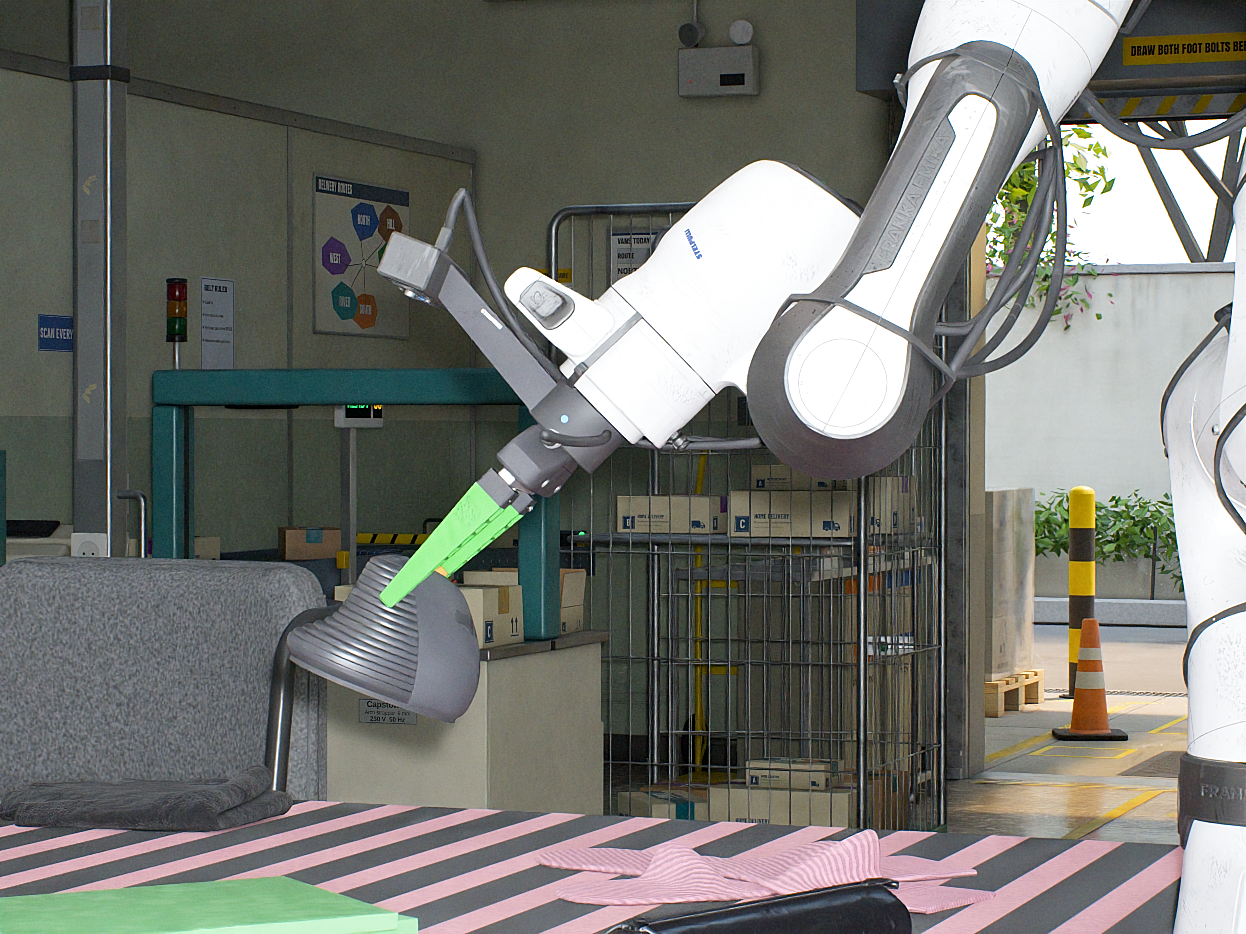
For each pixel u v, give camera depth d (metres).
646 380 1.714
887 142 10.370
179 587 4.116
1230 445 1.661
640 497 7.409
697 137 10.625
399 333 10.356
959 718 10.223
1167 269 19.017
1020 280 1.710
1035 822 9.098
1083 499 13.364
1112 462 19.188
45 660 4.196
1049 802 9.592
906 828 7.487
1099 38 1.718
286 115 9.577
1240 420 1.642
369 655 1.714
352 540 8.566
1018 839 2.419
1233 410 1.653
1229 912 1.682
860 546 6.917
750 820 7.125
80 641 4.181
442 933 1.959
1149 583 19.109
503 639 5.574
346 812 2.584
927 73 1.682
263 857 2.309
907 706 9.593
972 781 10.169
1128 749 11.202
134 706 4.149
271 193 9.499
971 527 10.295
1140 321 19.113
